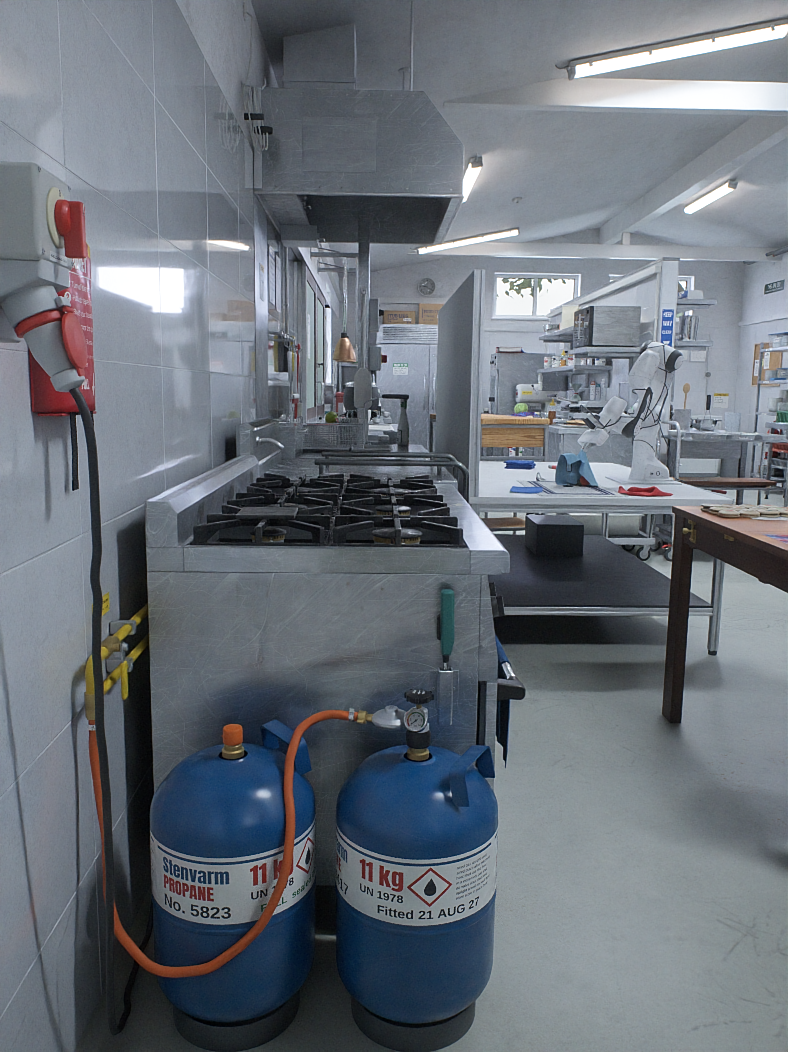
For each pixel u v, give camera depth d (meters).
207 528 1.723
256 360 3.609
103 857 1.453
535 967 1.738
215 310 2.690
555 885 2.028
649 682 3.466
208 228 2.562
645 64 5.138
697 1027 1.579
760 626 4.331
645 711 3.149
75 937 1.466
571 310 8.100
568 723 3.025
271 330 4.141
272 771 1.510
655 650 3.900
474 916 1.477
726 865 2.125
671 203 9.083
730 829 2.301
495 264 11.835
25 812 1.248
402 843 1.418
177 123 2.153
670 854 2.172
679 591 2.961
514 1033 1.558
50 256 1.045
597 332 6.309
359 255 4.524
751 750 2.816
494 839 1.508
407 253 10.760
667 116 6.469
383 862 1.432
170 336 2.101
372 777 1.502
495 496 3.705
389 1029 1.511
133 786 1.814
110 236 1.620
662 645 3.979
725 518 2.721
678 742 2.872
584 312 6.443
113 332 1.645
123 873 1.747
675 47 4.794
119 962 1.713
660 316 6.197
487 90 5.052
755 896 1.995
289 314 4.999
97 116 1.537
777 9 4.639
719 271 11.920
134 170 1.776
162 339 2.023
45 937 1.330
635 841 2.233
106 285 1.599
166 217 2.049
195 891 1.428
